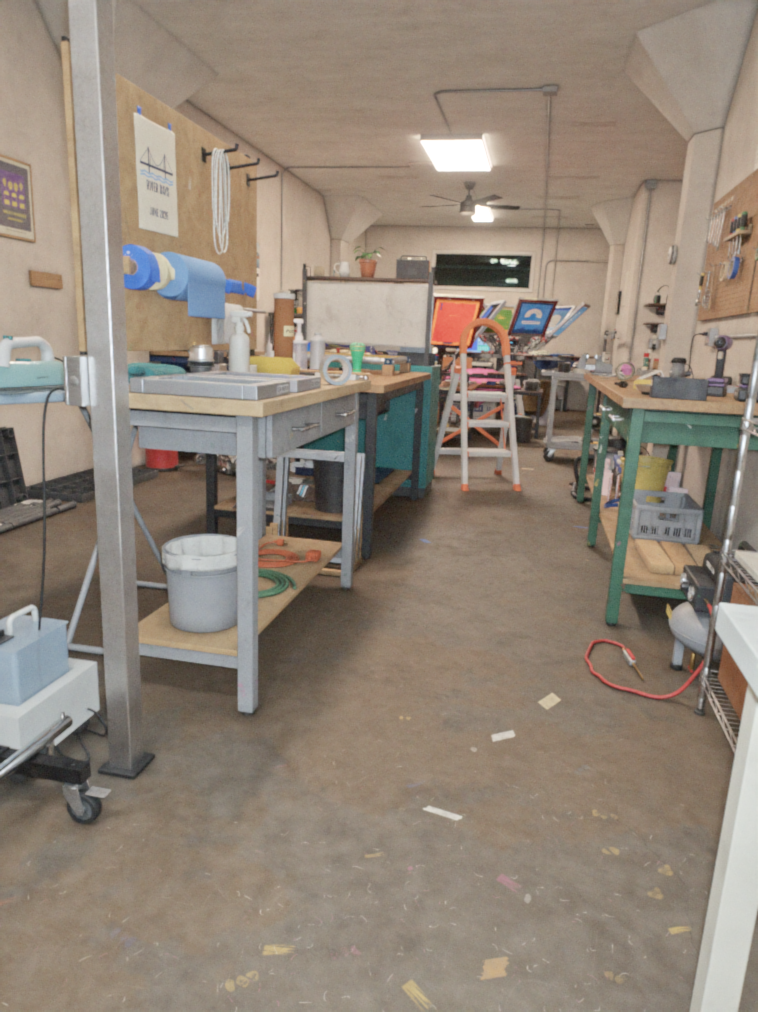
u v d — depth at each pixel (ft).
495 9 13.716
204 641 6.667
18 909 4.351
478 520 14.359
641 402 8.422
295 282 30.045
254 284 9.489
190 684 7.194
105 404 5.027
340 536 12.759
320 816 5.309
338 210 33.007
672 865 4.972
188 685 7.172
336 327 15.802
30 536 11.921
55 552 11.147
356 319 15.670
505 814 5.427
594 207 32.073
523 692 7.341
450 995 3.908
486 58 16.088
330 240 34.312
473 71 16.892
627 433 8.836
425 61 16.419
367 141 23.316
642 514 10.808
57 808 5.269
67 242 15.609
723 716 6.132
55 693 5.708
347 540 9.891
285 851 4.935
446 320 23.192
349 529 9.848
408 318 15.431
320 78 17.808
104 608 5.411
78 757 5.899
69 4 4.461
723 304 13.055
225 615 6.895
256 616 6.493
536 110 19.488
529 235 38.896
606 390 10.556
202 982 3.919
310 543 9.955
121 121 6.294
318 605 9.451
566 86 17.595
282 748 6.156
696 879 4.851
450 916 4.443
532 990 3.962
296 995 3.867
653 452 16.802
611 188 28.552
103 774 5.691
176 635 6.770
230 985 3.909
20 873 4.635
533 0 13.293
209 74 17.575
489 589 10.365
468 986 3.968
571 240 38.514
